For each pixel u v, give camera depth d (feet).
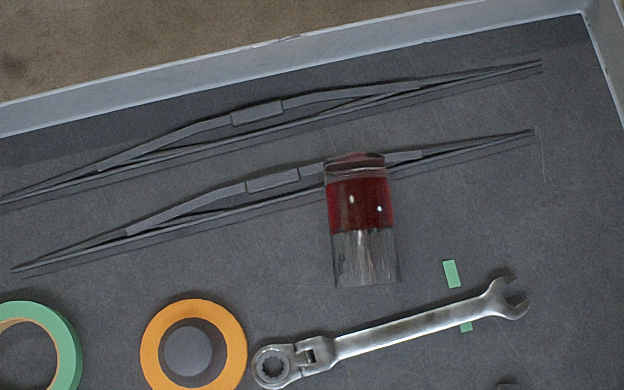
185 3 5.200
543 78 2.255
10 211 2.132
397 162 2.158
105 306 2.070
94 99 2.130
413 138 2.201
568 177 2.179
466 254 2.119
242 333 2.005
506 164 2.186
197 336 1.897
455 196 2.160
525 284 2.100
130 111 2.211
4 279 2.083
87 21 5.160
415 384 2.029
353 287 2.092
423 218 2.143
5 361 2.027
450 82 2.223
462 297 2.089
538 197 2.163
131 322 2.060
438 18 2.159
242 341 1.995
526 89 2.245
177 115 2.210
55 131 2.193
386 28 2.145
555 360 2.048
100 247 2.086
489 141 2.178
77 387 2.014
